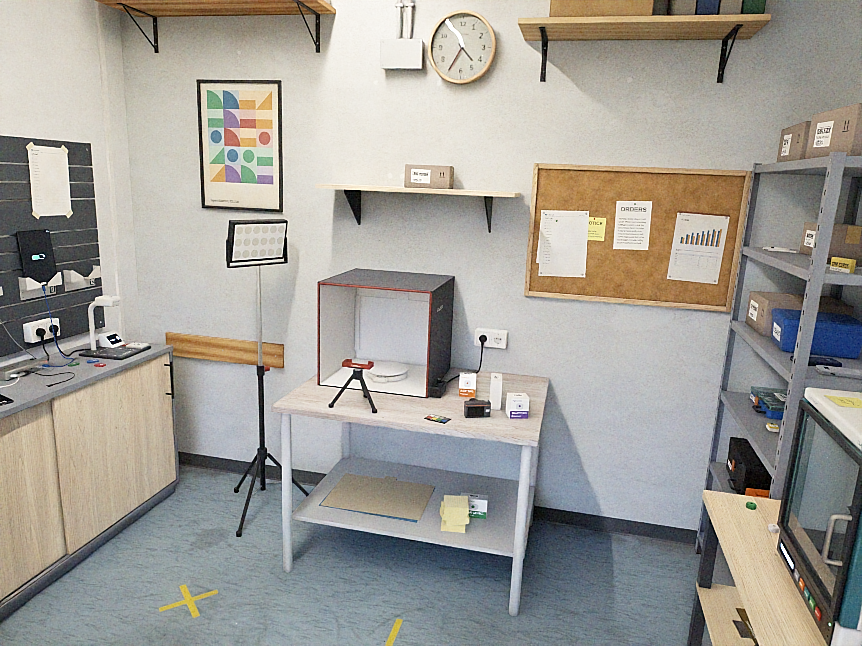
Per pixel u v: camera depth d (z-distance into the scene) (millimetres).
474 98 2784
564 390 2969
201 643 2229
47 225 2761
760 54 2496
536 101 2727
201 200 3179
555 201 2781
